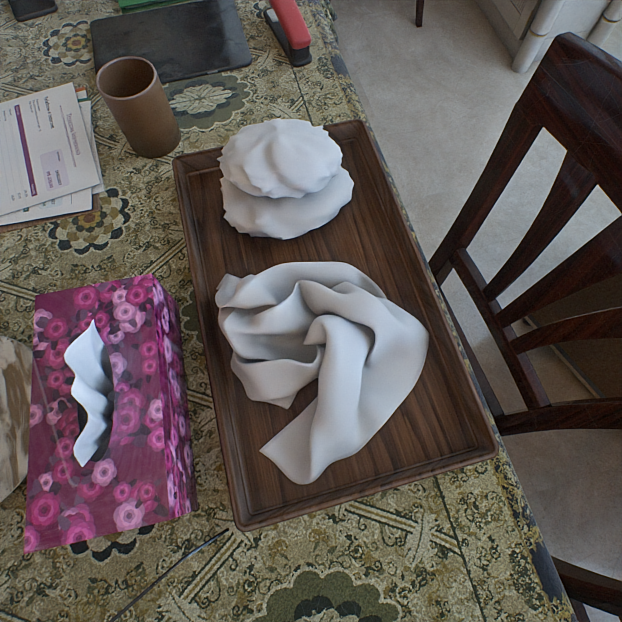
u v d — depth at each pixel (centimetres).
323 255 50.4
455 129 158.4
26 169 54.7
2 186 53.7
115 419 35.4
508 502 40.4
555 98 49.7
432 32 178.9
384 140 156.2
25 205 52.6
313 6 68.1
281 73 62.9
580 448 115.1
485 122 159.8
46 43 65.2
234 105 60.4
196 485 41.3
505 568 38.5
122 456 34.3
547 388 121.3
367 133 54.1
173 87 61.7
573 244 139.6
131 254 51.1
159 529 39.8
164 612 37.3
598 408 52.2
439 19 182.1
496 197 62.1
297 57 62.3
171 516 33.0
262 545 39.4
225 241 51.1
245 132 45.0
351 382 39.7
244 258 50.2
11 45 65.0
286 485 40.8
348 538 39.6
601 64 44.5
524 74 169.6
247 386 43.9
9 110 58.6
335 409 39.0
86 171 54.6
